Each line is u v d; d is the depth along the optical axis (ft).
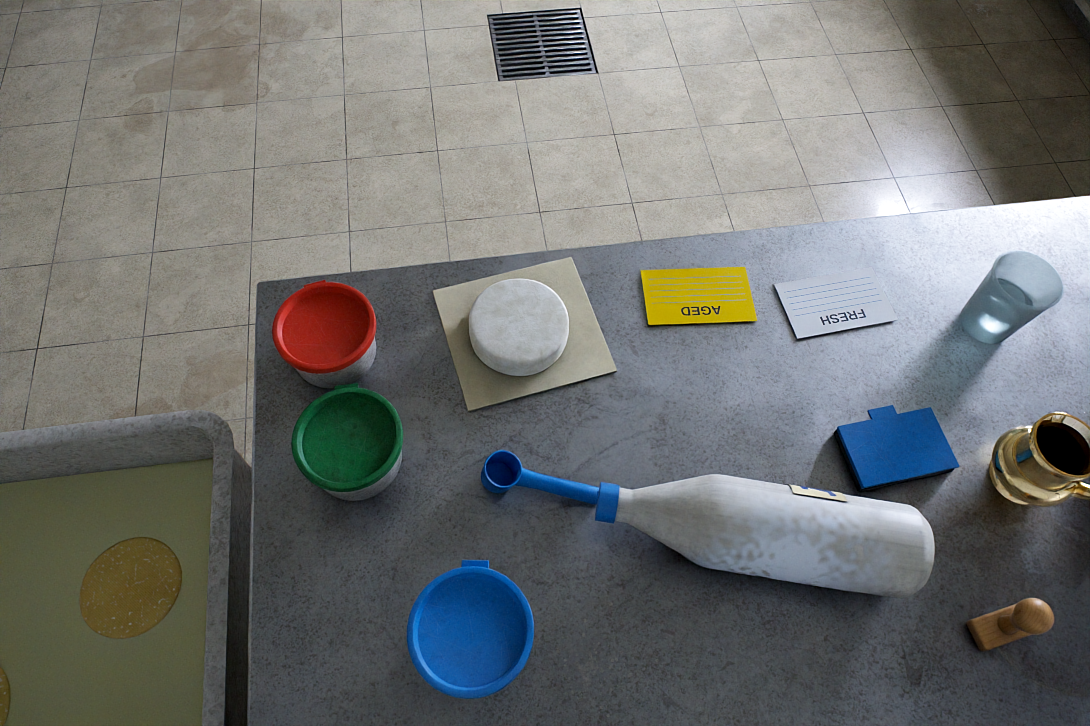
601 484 2.459
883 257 3.149
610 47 7.890
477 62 7.734
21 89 7.419
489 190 6.962
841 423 2.794
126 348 6.113
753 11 8.221
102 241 6.593
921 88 7.744
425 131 7.278
